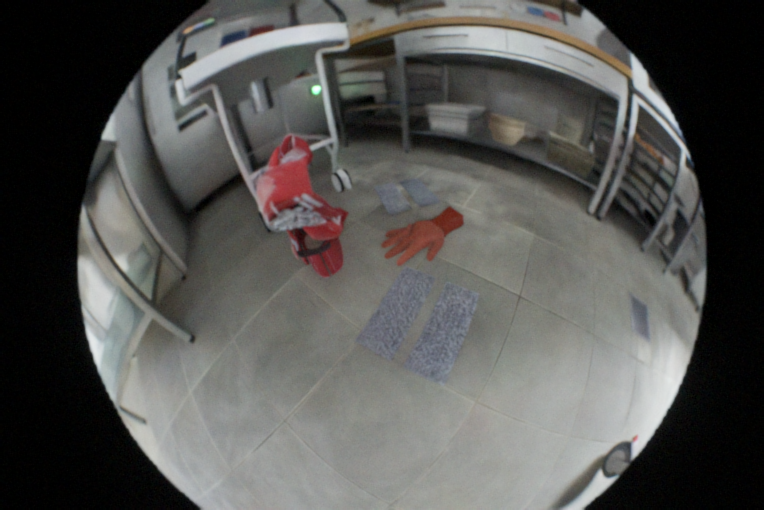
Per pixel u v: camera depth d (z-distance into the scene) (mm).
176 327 322
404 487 182
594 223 615
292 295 515
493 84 976
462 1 425
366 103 1504
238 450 193
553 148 653
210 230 876
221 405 272
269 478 160
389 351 390
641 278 349
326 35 316
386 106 1062
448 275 518
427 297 479
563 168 660
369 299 490
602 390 198
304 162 261
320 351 402
